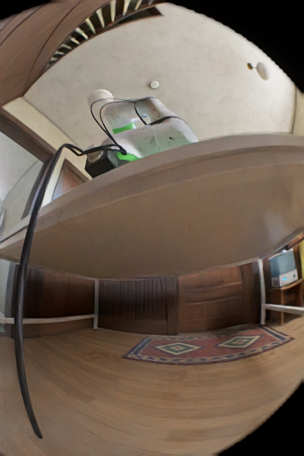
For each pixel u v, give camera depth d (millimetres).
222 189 192
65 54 535
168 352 725
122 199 205
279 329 287
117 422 165
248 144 97
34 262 940
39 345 776
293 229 248
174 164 167
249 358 269
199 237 407
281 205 165
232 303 916
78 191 259
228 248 518
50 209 301
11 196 2567
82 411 216
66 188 1665
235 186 175
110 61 696
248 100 532
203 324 1016
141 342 1000
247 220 272
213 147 131
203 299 1120
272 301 535
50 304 1173
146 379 441
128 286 1585
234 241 430
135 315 1404
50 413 171
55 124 1569
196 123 1353
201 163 147
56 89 1026
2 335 722
